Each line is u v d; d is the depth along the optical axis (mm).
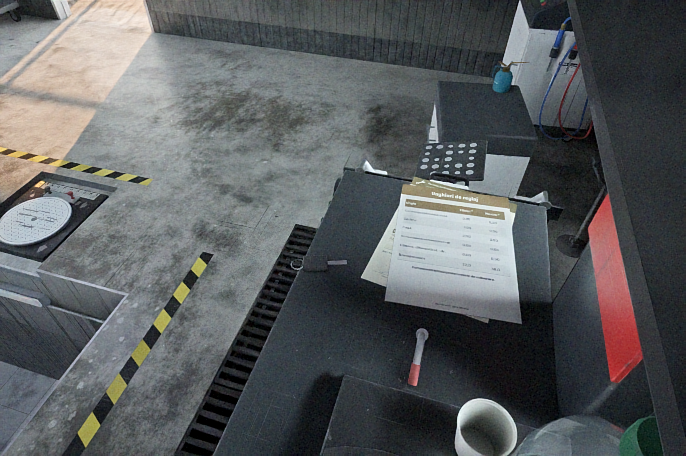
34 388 3195
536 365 626
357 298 707
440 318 681
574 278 627
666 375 200
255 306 1932
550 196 2464
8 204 2438
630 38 330
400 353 638
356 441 519
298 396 592
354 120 3015
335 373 616
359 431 527
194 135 2873
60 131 2896
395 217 839
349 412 543
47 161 2663
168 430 1555
